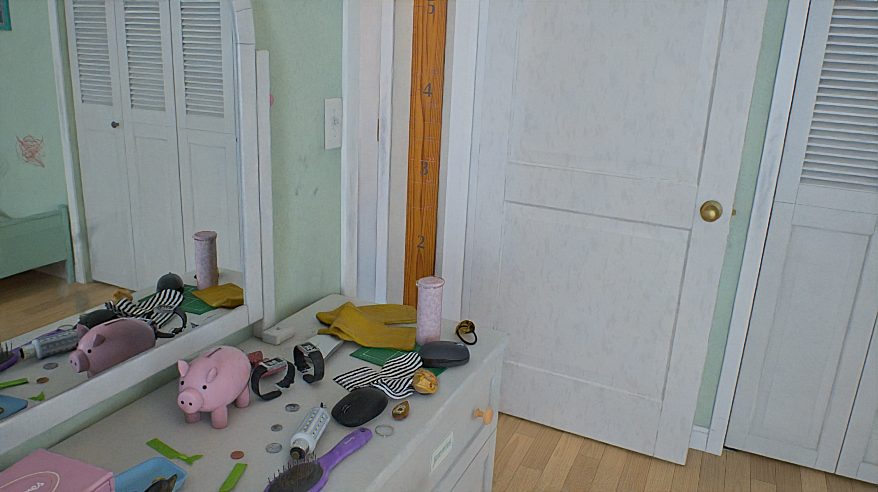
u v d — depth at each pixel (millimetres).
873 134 1975
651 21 1996
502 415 2579
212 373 965
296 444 921
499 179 2349
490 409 1286
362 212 2789
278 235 1384
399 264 2774
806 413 2255
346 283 1645
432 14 2426
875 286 2069
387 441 995
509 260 2411
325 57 1432
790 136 2071
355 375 1179
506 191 2348
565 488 2158
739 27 1889
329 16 1420
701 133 2012
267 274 1284
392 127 2630
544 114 2219
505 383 2539
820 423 2249
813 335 2186
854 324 2122
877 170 2005
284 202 1384
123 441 957
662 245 2143
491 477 1484
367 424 1037
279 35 1281
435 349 1222
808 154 2078
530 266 2376
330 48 1443
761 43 2011
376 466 934
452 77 2384
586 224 2245
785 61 1983
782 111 2020
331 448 970
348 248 1626
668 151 2065
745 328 2225
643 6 1996
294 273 1460
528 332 2443
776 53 2001
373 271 2839
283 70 1310
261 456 942
